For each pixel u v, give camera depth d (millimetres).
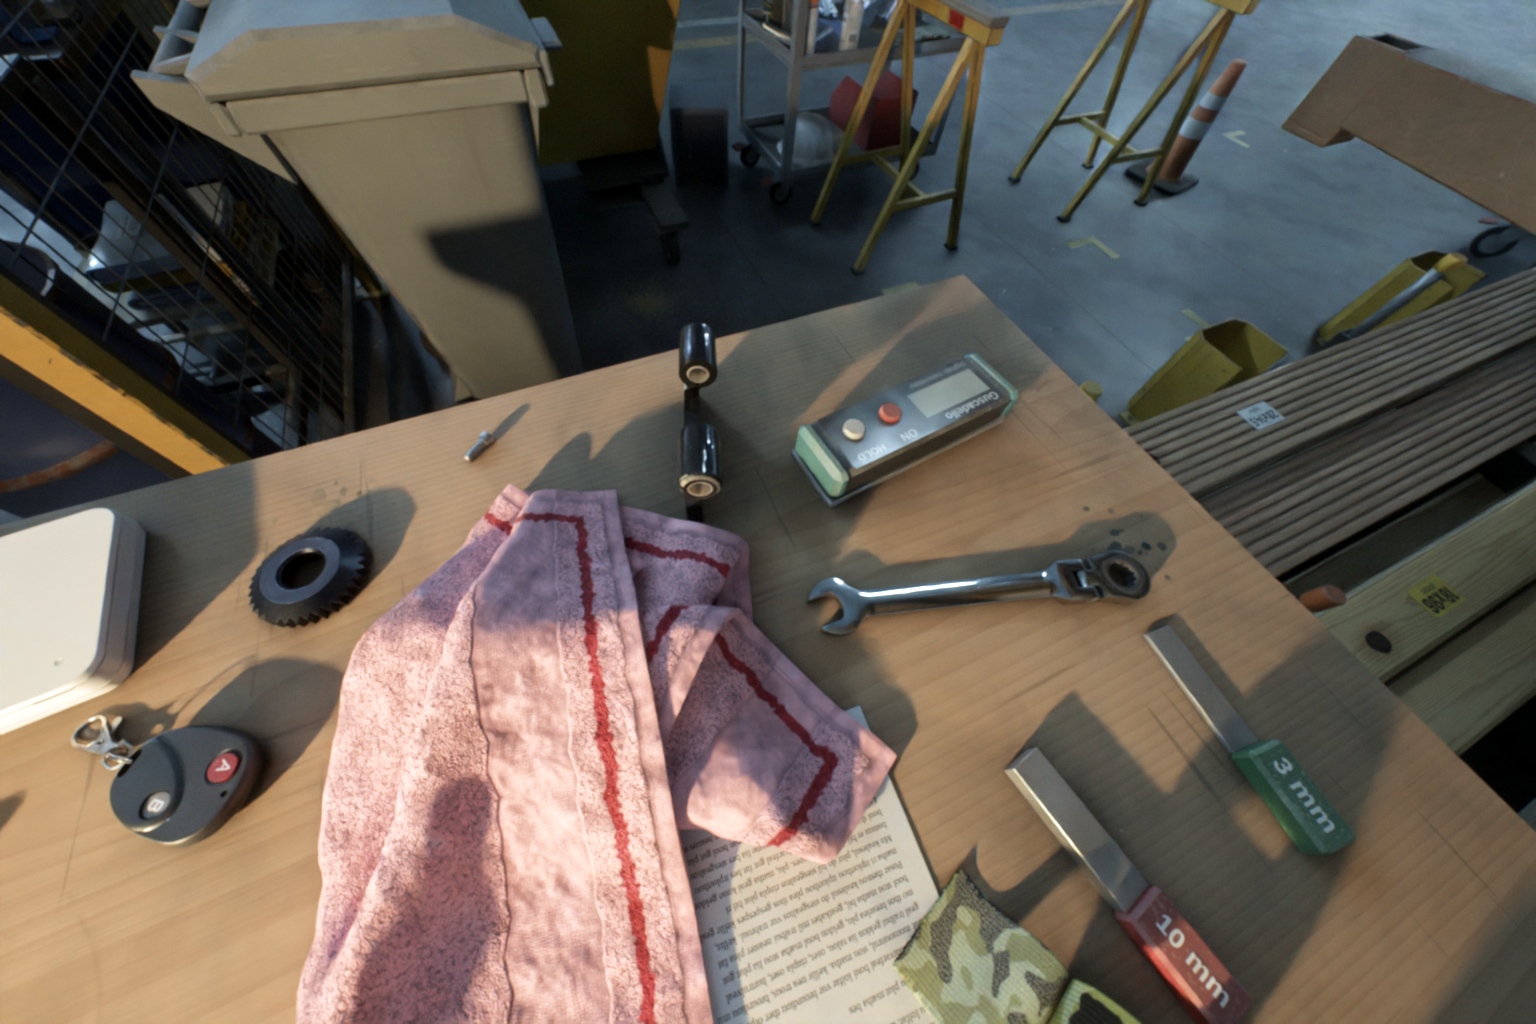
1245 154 2672
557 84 1405
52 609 252
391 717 229
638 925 208
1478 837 245
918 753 254
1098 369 1729
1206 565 318
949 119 2739
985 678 275
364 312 1717
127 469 943
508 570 253
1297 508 834
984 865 230
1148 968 214
